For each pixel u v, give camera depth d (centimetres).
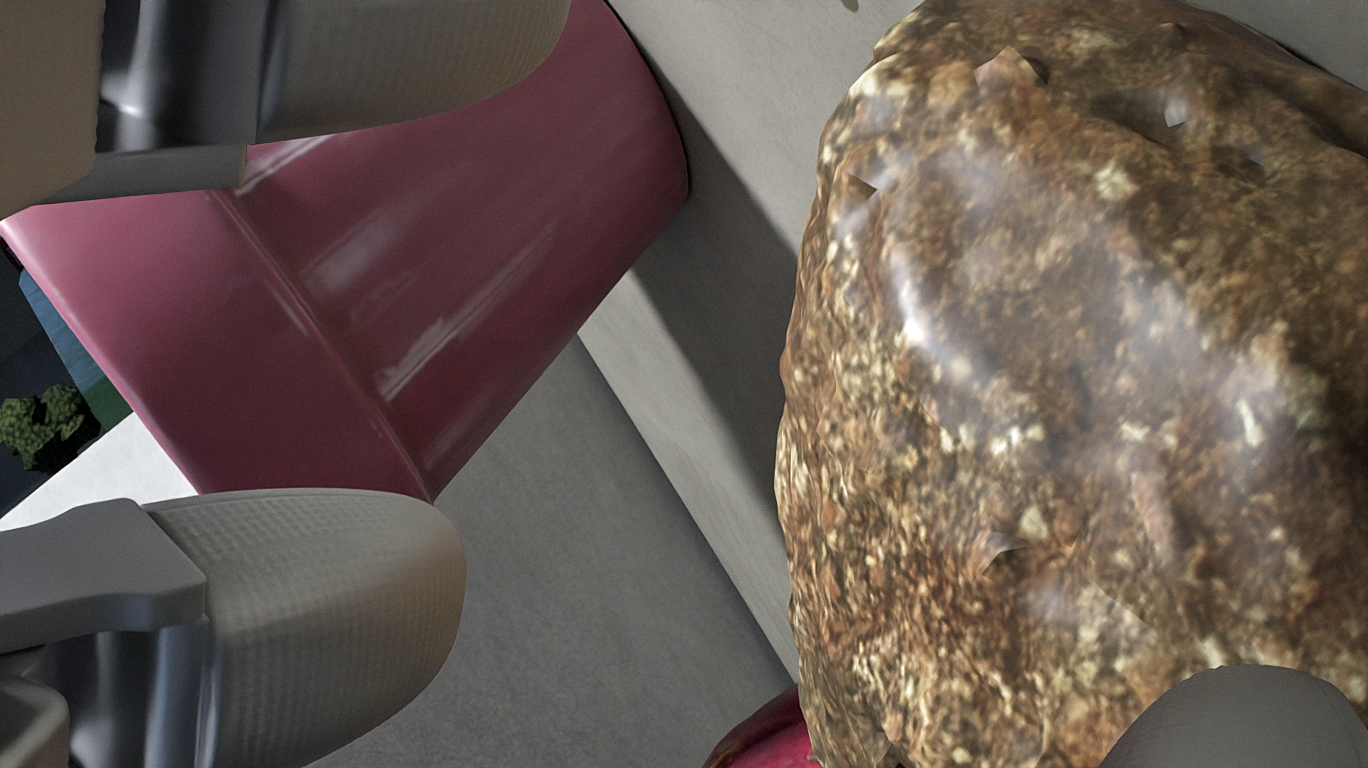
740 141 32.3
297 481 31.6
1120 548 14.7
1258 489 13.7
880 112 17.4
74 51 8.7
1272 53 16.1
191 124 10.6
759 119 30.8
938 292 16.3
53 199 10.1
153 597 12.3
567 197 33.3
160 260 29.8
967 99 16.6
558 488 58.2
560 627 60.2
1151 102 15.6
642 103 33.6
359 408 31.4
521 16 11.6
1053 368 15.4
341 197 31.2
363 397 31.5
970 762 16.6
